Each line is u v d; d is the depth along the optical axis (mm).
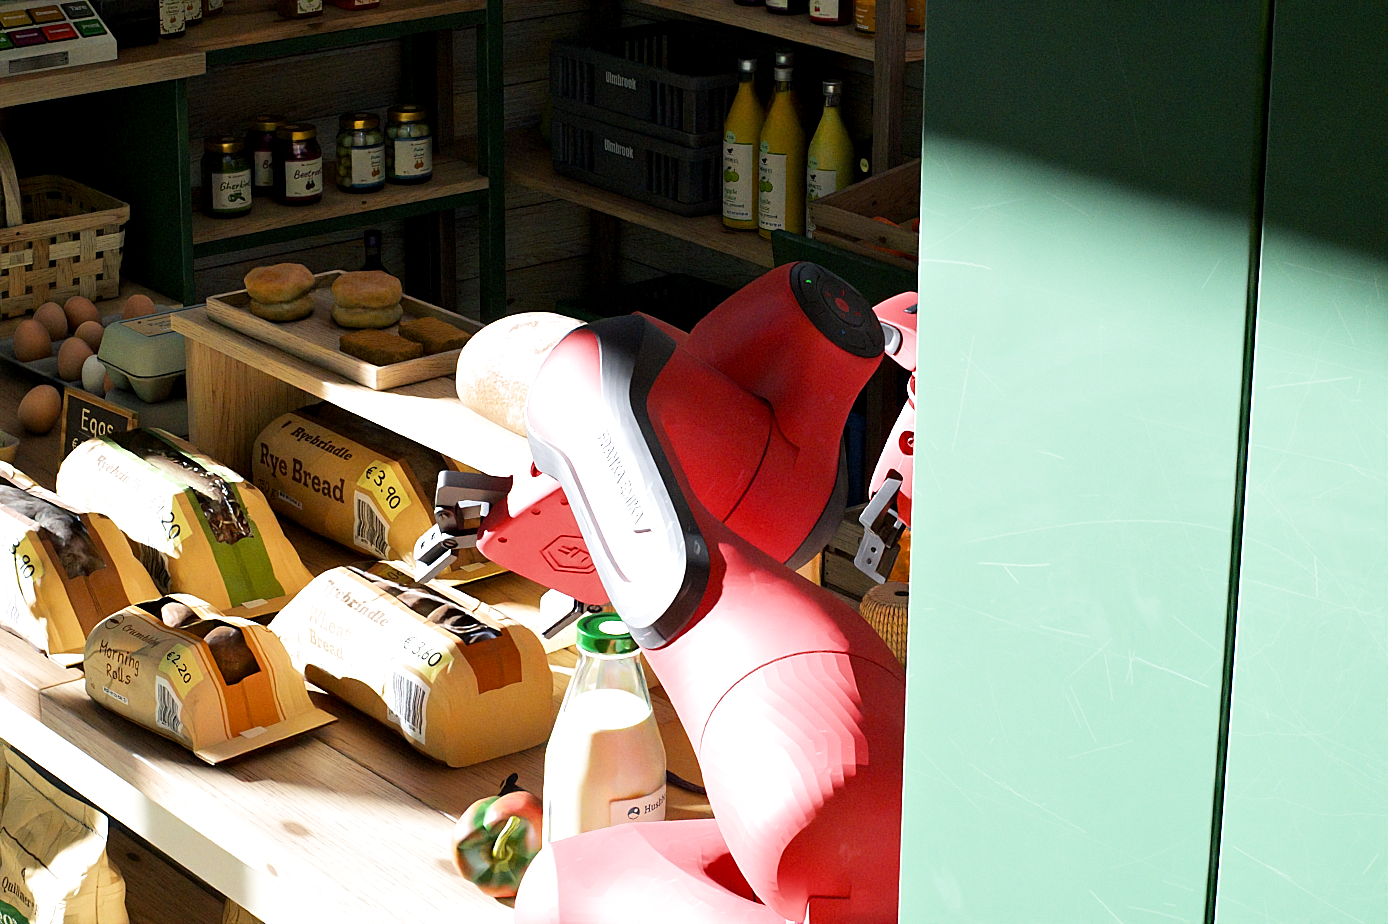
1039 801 933
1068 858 928
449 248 5968
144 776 2653
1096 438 885
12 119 5365
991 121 892
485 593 3004
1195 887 889
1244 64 814
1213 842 881
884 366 5043
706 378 1760
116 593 2877
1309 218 807
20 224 4891
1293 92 803
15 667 2829
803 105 5518
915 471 948
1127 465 877
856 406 5650
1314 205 805
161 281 5064
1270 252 820
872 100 5047
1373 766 827
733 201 5336
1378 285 794
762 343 1803
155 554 2949
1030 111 879
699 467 1745
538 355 2797
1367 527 812
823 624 1575
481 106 5662
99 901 3245
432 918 2387
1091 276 873
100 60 4816
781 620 1575
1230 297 834
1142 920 908
